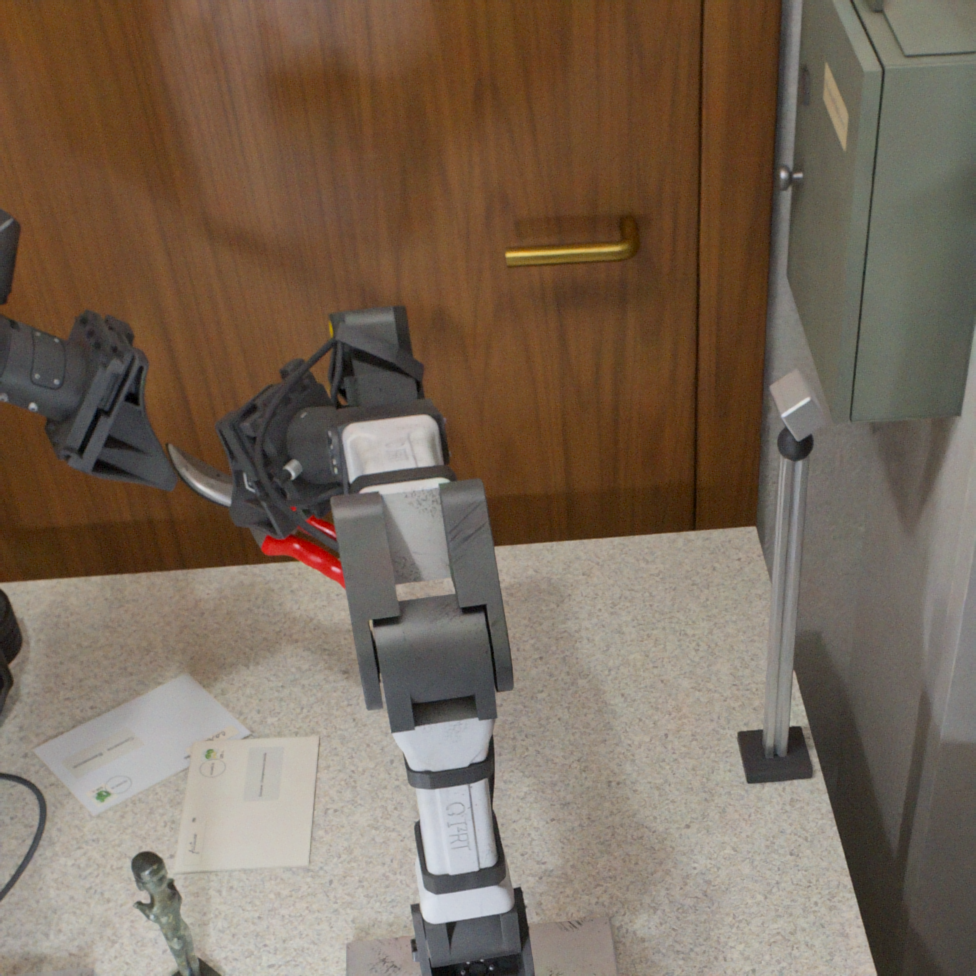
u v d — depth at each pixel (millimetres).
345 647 1610
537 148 1540
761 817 1457
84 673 1586
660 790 1480
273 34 1443
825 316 1462
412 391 1203
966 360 1435
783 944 1361
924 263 1363
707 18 1465
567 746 1518
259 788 1478
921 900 1779
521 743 1520
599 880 1408
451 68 1480
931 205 1327
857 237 1340
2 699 1530
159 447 1285
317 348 1664
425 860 1140
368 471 1040
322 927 1375
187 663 1595
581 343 1691
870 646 1940
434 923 1165
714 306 1668
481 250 1607
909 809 1758
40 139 1487
